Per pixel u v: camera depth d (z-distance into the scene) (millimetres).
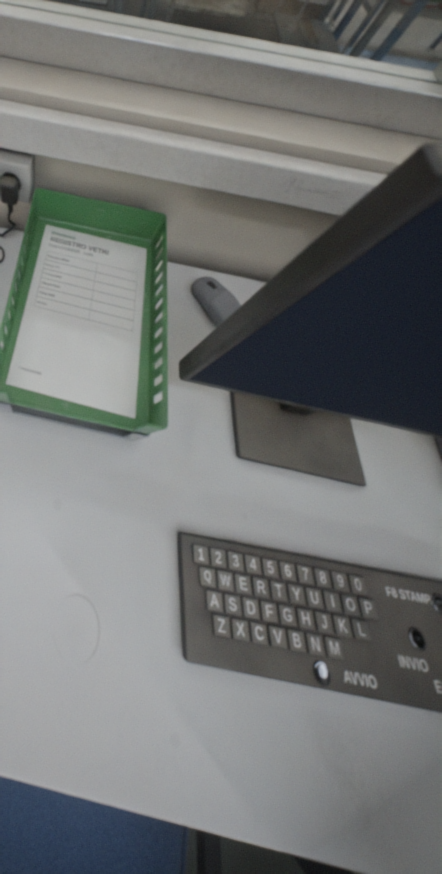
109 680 386
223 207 545
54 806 519
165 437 513
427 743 380
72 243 582
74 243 582
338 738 377
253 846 815
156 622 413
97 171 536
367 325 258
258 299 286
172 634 409
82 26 438
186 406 537
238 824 344
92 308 526
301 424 524
